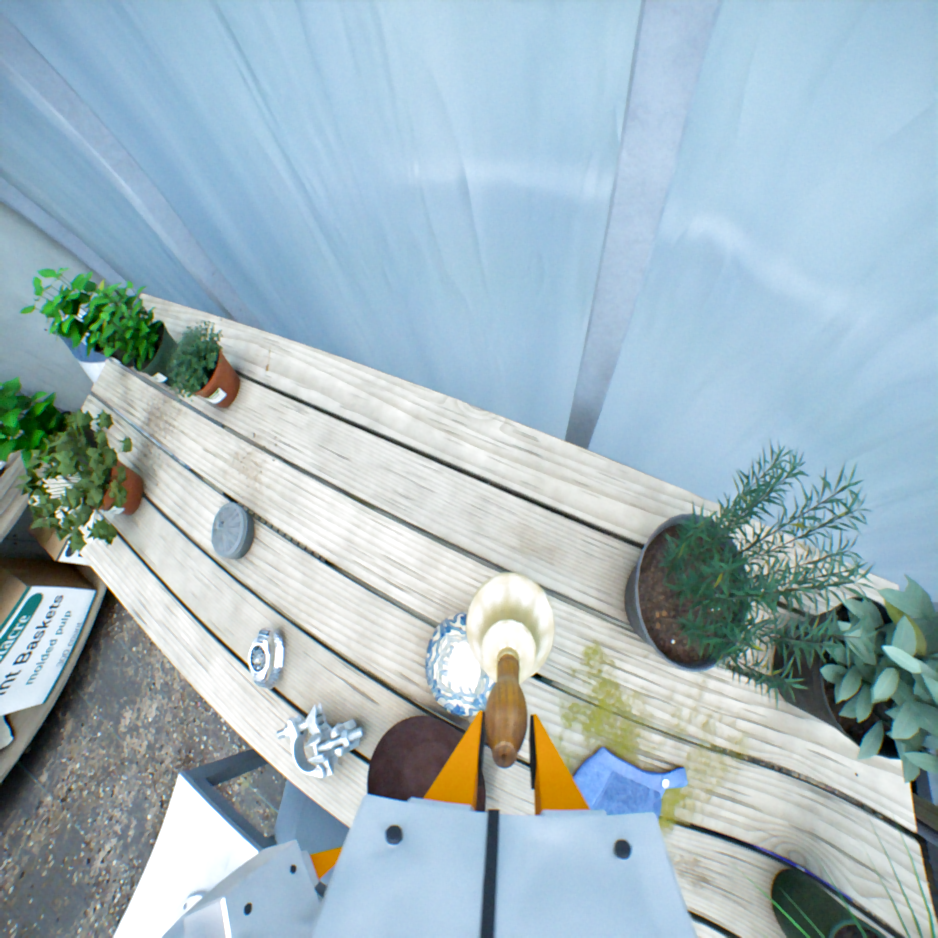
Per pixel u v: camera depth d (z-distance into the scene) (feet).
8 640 3.674
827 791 1.376
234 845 1.799
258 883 0.716
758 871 1.325
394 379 2.301
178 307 2.866
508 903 0.281
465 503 2.028
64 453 1.702
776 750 1.465
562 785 0.488
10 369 3.895
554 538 1.920
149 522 2.264
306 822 2.914
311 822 2.912
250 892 0.691
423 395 2.243
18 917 3.808
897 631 0.879
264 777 3.993
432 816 0.371
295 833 3.164
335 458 2.200
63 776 4.212
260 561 2.075
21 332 3.904
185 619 2.026
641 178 1.074
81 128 1.922
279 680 1.868
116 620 4.832
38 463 1.740
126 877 3.750
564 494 1.977
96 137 1.983
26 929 3.760
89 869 3.833
